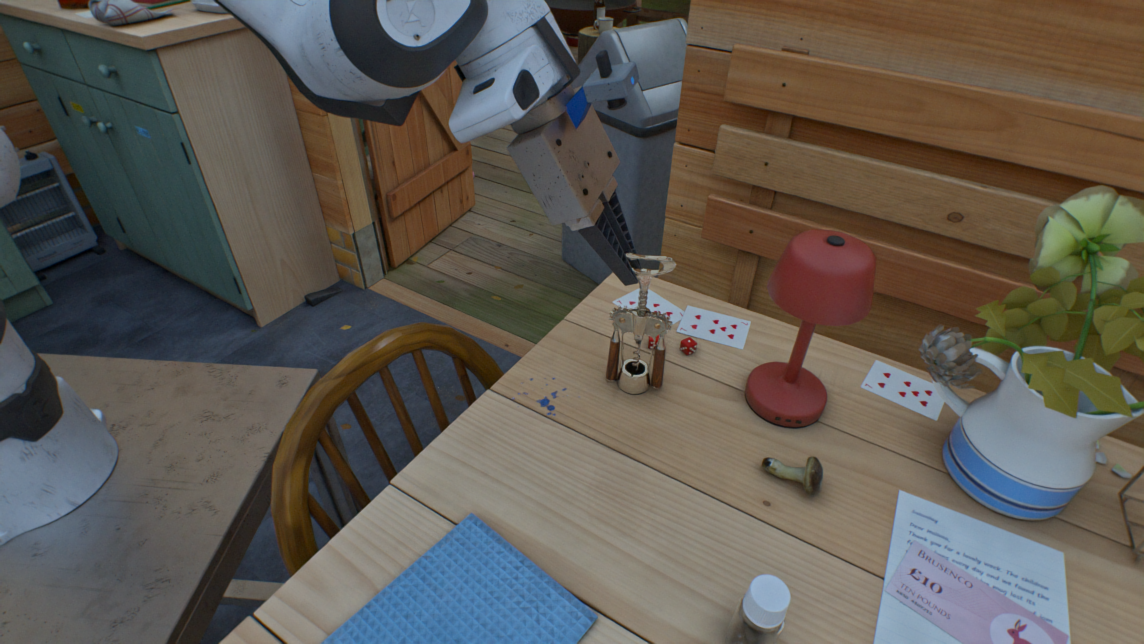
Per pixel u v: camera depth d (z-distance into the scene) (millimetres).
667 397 702
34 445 569
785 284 579
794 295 572
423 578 514
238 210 1755
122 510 610
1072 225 581
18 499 571
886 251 1056
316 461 845
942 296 1044
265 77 1684
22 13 1651
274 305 1980
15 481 565
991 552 550
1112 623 498
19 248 2089
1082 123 815
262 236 1853
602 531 563
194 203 1707
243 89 1642
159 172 1725
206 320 1991
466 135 471
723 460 631
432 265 2279
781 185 1095
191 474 648
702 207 1250
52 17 1566
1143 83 786
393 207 2096
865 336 1205
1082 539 562
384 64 404
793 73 984
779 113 1049
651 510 581
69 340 1896
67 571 556
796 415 654
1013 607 508
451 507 579
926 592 518
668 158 1854
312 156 1883
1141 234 559
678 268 1363
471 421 666
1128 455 644
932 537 562
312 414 602
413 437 733
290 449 586
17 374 546
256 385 756
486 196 2731
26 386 555
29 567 558
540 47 468
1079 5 780
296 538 587
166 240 1966
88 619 522
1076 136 827
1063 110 819
